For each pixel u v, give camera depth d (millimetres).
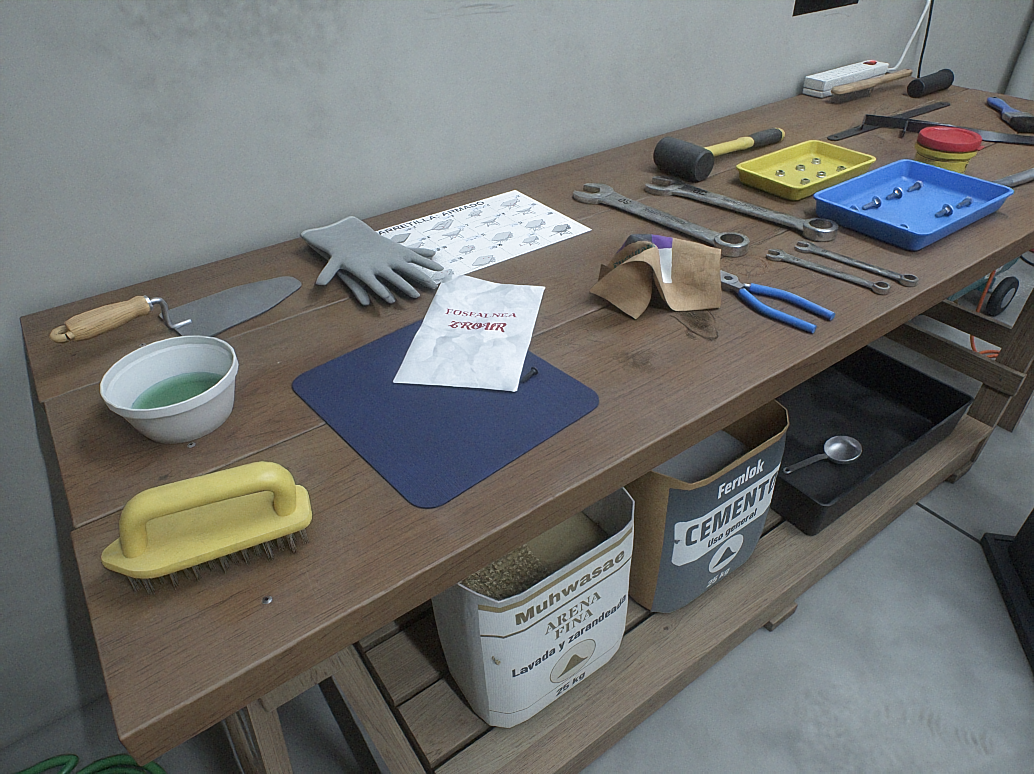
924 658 1342
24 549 1089
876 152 1316
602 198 1148
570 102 1282
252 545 557
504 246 1036
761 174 1161
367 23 1001
